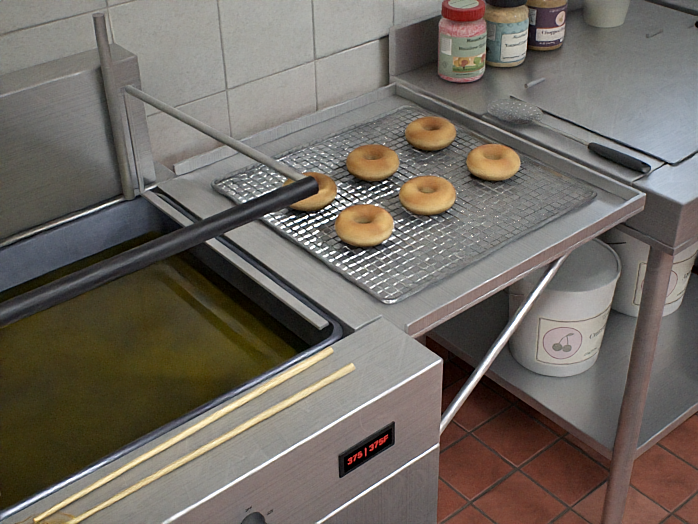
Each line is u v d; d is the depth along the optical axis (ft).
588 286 6.519
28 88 4.480
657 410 6.642
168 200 5.020
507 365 7.072
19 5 4.722
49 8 4.827
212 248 4.569
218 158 5.425
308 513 3.743
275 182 5.181
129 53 4.781
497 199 5.014
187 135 5.701
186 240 3.366
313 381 3.804
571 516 7.062
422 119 5.510
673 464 7.465
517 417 7.938
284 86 6.020
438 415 4.054
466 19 6.055
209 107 5.718
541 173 5.199
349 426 3.673
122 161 4.890
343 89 6.353
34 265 4.816
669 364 7.039
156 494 3.334
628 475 6.335
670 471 7.405
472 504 7.186
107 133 4.849
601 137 5.625
